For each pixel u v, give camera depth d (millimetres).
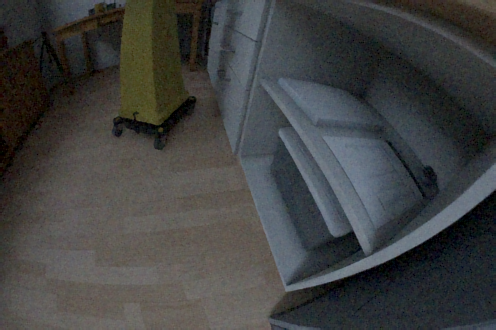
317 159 320
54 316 207
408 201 285
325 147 329
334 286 545
